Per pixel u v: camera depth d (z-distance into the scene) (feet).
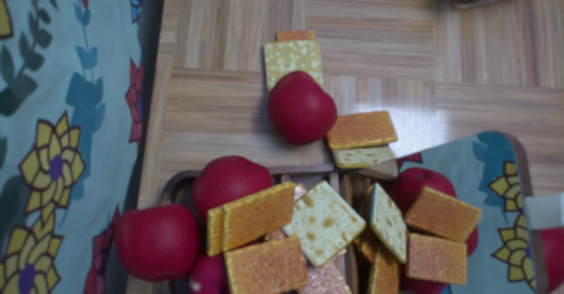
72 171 1.264
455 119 1.800
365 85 1.833
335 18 1.904
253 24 1.896
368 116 1.768
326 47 1.872
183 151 1.766
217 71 1.846
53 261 1.262
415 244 1.313
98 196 1.467
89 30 1.344
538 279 0.990
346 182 1.637
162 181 1.738
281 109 1.579
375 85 1.833
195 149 1.768
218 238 1.325
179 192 1.709
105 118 1.430
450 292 1.190
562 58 1.863
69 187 1.258
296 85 1.574
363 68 1.850
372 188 1.505
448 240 1.208
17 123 0.986
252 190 1.392
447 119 1.800
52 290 1.264
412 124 1.794
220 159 1.455
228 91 1.826
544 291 1.001
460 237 1.174
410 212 1.340
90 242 1.484
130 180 2.343
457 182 1.195
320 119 1.569
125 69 1.641
